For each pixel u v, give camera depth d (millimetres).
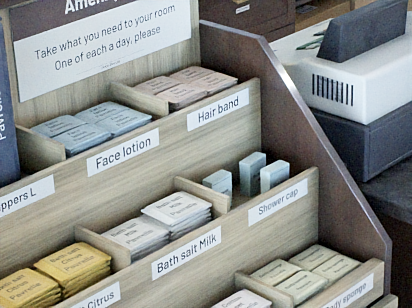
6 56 1565
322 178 1902
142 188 1782
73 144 1682
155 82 1896
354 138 1989
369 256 1886
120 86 1848
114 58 1853
